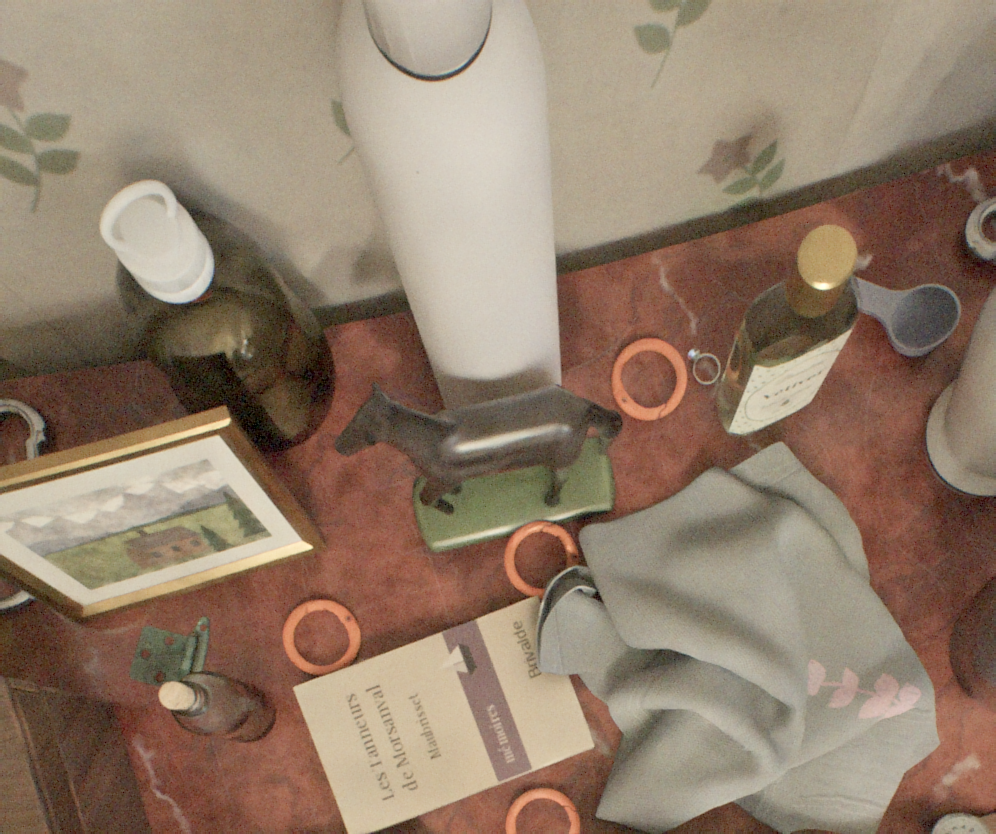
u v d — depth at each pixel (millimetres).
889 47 516
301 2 411
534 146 355
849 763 548
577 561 566
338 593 573
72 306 561
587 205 564
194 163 476
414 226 372
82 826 498
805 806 560
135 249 434
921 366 577
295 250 546
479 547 574
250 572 568
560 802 561
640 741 563
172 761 569
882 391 576
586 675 561
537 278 425
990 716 569
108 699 570
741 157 560
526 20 338
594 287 579
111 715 562
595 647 561
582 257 610
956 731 568
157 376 578
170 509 499
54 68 421
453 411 466
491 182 350
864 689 539
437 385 577
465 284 402
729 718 521
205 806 568
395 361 578
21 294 546
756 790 540
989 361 452
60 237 509
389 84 328
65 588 539
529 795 560
